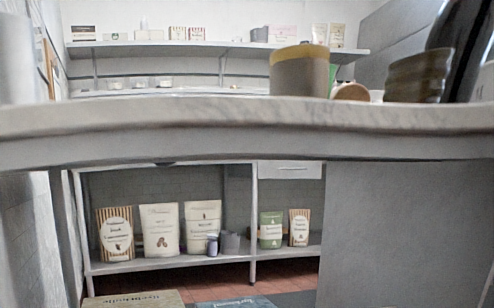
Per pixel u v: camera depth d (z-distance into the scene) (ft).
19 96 1.242
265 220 7.723
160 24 7.149
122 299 3.453
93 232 8.864
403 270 2.635
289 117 1.170
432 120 1.253
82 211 6.556
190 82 7.776
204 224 7.542
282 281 7.974
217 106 1.121
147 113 1.097
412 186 2.411
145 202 8.785
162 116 1.109
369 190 2.903
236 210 9.250
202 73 7.717
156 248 7.518
